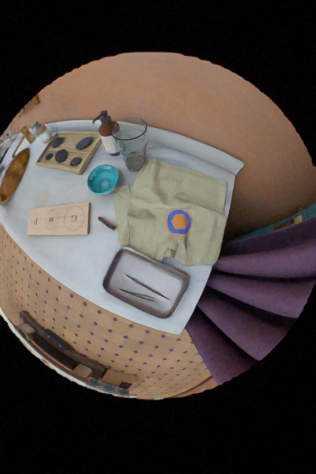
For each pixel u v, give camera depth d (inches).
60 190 18.51
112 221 17.45
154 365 41.34
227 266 14.93
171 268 15.48
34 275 49.64
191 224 17.02
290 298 3.89
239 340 6.49
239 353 6.76
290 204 16.07
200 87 8.35
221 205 17.26
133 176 18.46
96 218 17.57
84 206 17.34
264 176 15.61
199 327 14.17
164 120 15.20
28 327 36.68
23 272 49.79
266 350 2.53
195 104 11.04
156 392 33.44
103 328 45.68
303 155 6.06
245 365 3.57
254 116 8.25
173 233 16.52
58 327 44.94
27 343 17.21
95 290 15.98
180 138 16.59
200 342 10.77
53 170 19.29
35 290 48.25
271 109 5.07
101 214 17.64
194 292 15.70
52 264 16.60
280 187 14.99
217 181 17.98
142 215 16.96
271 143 9.92
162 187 17.96
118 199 17.79
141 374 39.71
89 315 46.74
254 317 8.18
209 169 18.48
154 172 17.80
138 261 16.47
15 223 17.91
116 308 15.54
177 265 16.36
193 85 8.42
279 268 6.58
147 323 15.11
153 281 16.02
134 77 8.99
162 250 16.40
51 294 48.17
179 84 8.91
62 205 17.49
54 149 19.92
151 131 17.16
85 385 13.43
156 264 16.00
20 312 44.10
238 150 14.50
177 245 16.51
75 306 47.40
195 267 16.25
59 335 43.93
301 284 3.79
